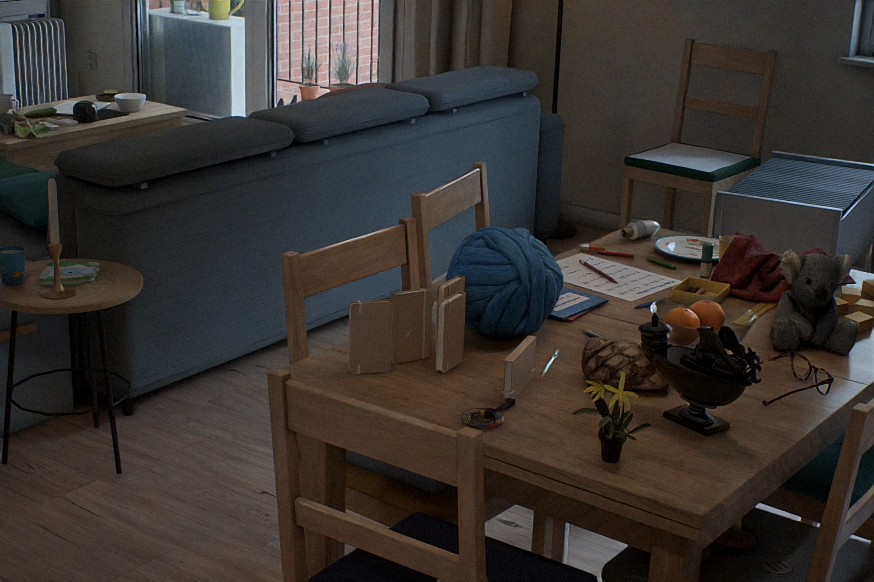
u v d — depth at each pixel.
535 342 2.700
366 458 2.936
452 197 3.561
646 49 6.100
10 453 4.049
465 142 5.359
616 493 2.292
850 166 5.263
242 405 4.424
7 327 4.072
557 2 6.309
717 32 5.886
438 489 2.855
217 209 4.367
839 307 3.114
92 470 3.964
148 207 4.133
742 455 2.418
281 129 4.570
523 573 2.565
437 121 5.223
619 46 6.175
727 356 2.428
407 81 5.382
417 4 6.456
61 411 4.305
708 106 5.876
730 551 2.660
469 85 5.376
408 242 3.188
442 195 3.507
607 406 2.360
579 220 6.498
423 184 5.202
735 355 2.452
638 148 6.239
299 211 4.678
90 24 8.204
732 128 5.948
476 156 5.438
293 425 2.322
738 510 2.461
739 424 2.541
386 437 2.207
